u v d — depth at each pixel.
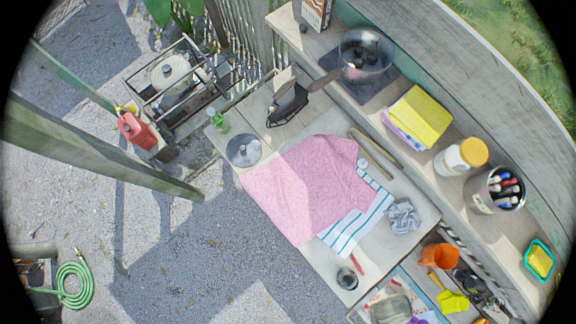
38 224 1.917
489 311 1.041
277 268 1.854
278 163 1.165
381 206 1.121
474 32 0.510
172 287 1.820
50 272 1.826
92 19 2.412
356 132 1.198
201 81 1.917
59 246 1.878
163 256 1.872
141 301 1.790
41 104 2.183
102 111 2.152
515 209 0.584
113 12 2.423
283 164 1.164
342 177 1.135
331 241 1.088
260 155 1.184
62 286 1.785
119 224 1.925
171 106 1.827
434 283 1.122
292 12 0.834
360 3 0.710
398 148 0.724
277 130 1.219
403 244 1.085
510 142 0.604
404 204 1.071
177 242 1.896
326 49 0.799
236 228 1.920
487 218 0.675
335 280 1.054
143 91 1.779
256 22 1.349
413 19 0.608
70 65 2.278
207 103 2.046
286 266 1.857
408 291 1.115
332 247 1.082
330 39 0.808
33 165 2.039
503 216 0.676
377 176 1.155
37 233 1.898
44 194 1.978
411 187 1.143
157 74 1.627
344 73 0.729
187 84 1.667
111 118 2.135
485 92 0.577
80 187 1.993
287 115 1.183
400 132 0.706
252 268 1.854
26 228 1.906
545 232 0.664
